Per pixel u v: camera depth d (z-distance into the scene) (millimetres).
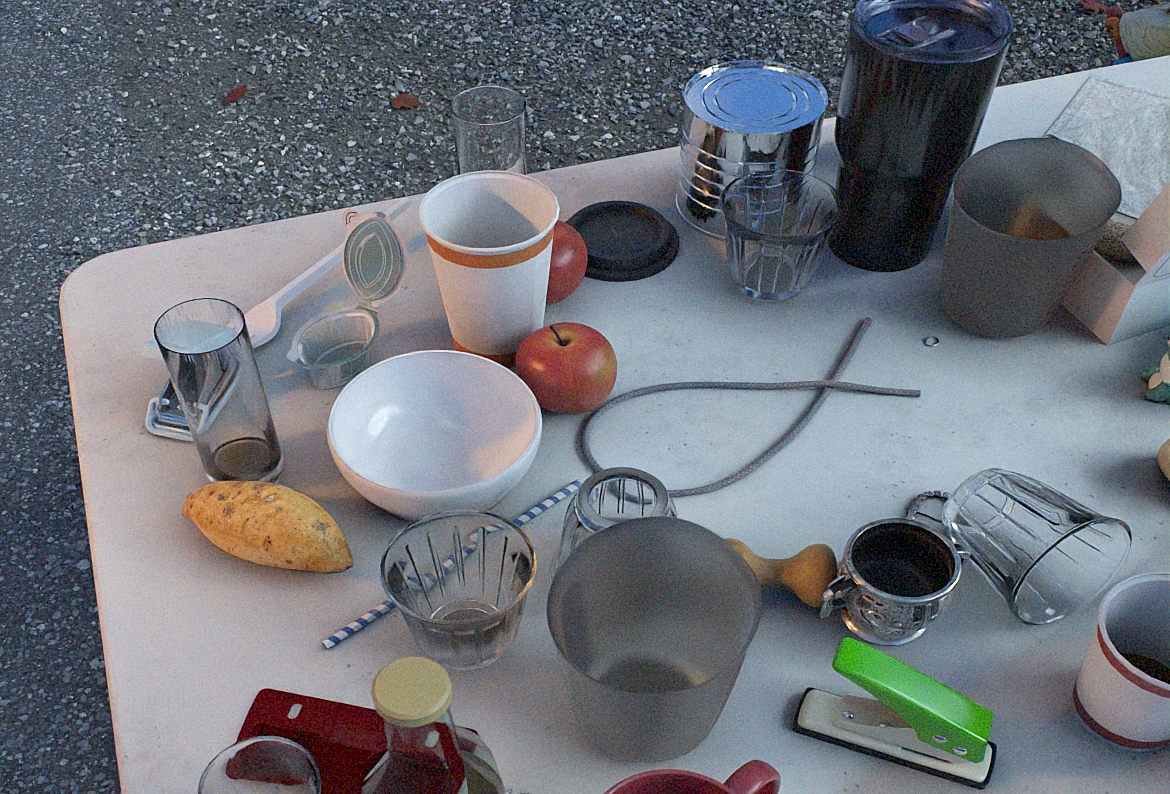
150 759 732
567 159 2338
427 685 497
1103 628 671
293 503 793
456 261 838
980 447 875
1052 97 1151
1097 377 917
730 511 843
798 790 710
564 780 717
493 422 880
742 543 778
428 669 502
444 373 883
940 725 678
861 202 953
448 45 2601
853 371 926
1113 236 976
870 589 726
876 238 971
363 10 2707
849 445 879
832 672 760
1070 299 957
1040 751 722
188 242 1042
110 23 2695
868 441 881
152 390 930
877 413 898
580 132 2383
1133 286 890
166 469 879
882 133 891
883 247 977
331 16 2694
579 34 2619
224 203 2275
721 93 983
